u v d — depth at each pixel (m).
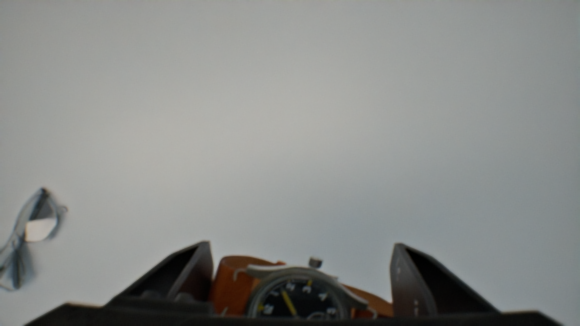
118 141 0.380
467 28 0.343
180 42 0.365
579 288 0.359
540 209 0.354
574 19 0.332
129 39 0.368
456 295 0.116
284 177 0.371
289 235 0.376
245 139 0.370
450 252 0.366
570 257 0.357
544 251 0.358
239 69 0.363
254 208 0.376
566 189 0.350
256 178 0.373
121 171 0.383
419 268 0.129
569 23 0.333
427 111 0.354
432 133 0.356
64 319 0.069
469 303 0.112
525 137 0.349
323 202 0.370
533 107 0.345
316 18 0.353
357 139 0.362
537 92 0.343
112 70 0.373
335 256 0.375
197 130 0.373
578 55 0.336
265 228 0.377
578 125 0.343
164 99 0.372
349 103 0.359
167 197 0.382
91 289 0.400
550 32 0.336
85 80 0.376
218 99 0.368
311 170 0.368
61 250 0.398
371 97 0.357
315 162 0.367
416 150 0.359
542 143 0.348
